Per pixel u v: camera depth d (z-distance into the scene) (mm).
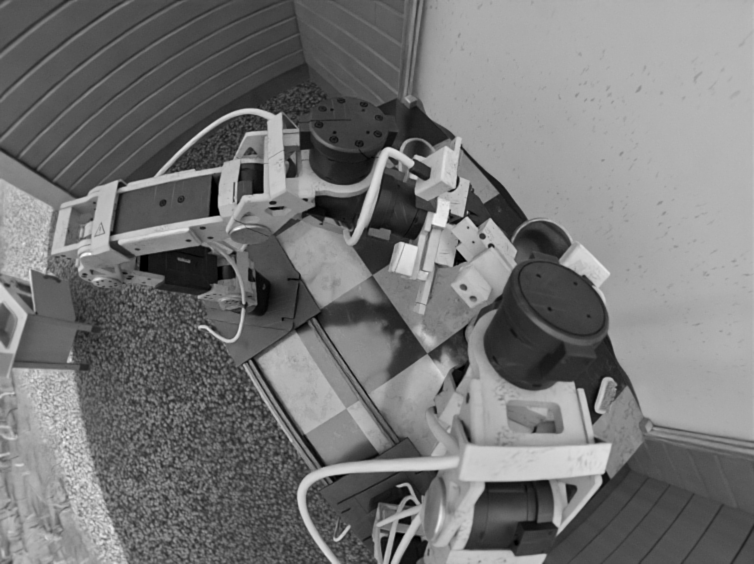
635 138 352
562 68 386
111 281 298
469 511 121
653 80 270
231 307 557
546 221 324
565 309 137
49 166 1013
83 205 238
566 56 363
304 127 205
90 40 744
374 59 1122
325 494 561
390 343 667
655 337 517
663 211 369
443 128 1094
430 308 686
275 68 1621
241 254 493
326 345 644
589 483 119
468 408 151
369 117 219
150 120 1328
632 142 361
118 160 1360
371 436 619
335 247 714
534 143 572
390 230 313
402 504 363
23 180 921
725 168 237
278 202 239
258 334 638
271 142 239
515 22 395
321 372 649
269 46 1448
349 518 540
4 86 595
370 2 855
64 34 644
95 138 1139
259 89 1704
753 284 257
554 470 115
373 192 232
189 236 261
